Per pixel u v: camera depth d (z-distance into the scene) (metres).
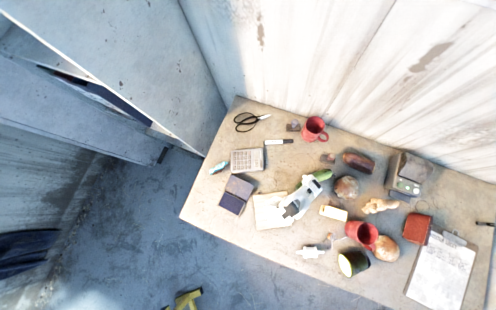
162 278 1.342
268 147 0.749
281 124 0.769
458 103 0.401
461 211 0.633
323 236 0.653
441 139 0.543
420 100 0.442
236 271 1.322
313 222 0.668
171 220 1.446
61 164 1.260
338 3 0.314
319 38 0.399
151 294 1.318
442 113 0.449
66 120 0.757
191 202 0.718
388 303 0.582
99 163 1.562
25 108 0.613
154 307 1.294
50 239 1.293
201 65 0.638
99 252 1.422
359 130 0.699
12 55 0.461
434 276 0.585
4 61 0.525
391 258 0.567
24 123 0.625
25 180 1.079
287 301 1.247
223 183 0.727
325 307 1.219
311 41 0.415
